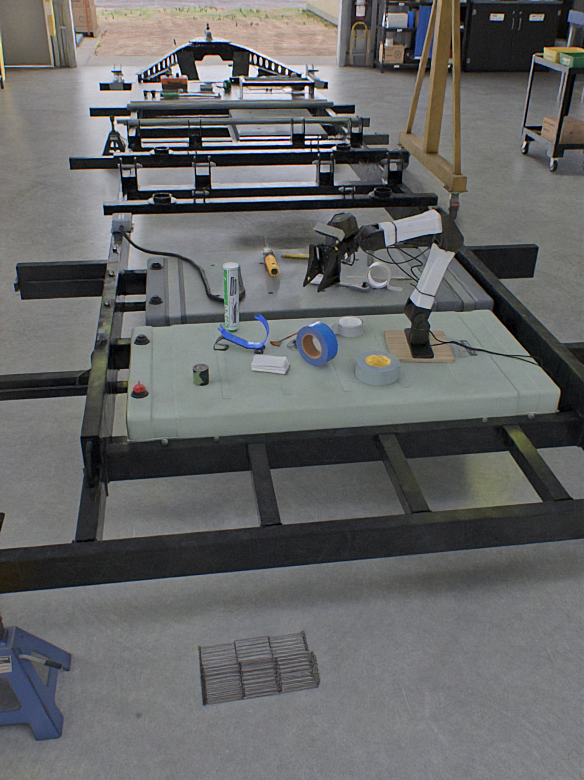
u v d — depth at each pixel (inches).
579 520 77.53
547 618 90.50
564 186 246.54
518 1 426.98
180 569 72.74
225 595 92.64
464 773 73.60
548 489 79.77
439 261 93.55
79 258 185.27
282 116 231.64
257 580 94.87
